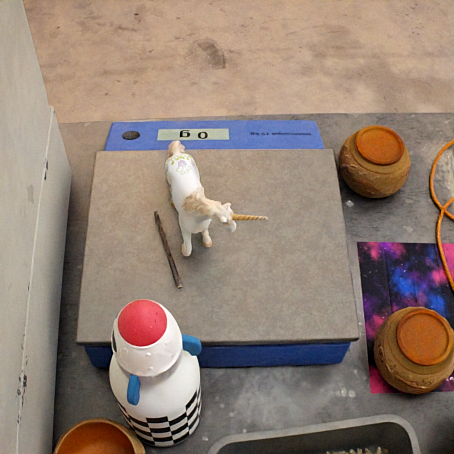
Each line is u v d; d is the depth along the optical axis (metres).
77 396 0.616
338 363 0.641
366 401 0.619
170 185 0.670
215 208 0.534
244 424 0.605
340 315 0.592
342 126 0.814
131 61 1.990
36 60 0.577
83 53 2.010
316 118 0.821
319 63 2.000
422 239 0.724
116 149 0.716
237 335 0.580
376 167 0.716
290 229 0.643
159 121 0.775
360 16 2.141
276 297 0.602
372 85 1.953
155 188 0.667
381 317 0.669
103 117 1.858
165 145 0.724
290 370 0.636
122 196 0.661
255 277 0.613
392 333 0.606
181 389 0.490
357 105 1.904
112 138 0.738
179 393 0.489
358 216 0.739
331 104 1.903
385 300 0.680
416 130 0.815
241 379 0.631
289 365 0.639
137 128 0.759
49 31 2.073
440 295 0.684
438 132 0.814
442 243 0.720
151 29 2.077
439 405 0.616
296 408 0.615
